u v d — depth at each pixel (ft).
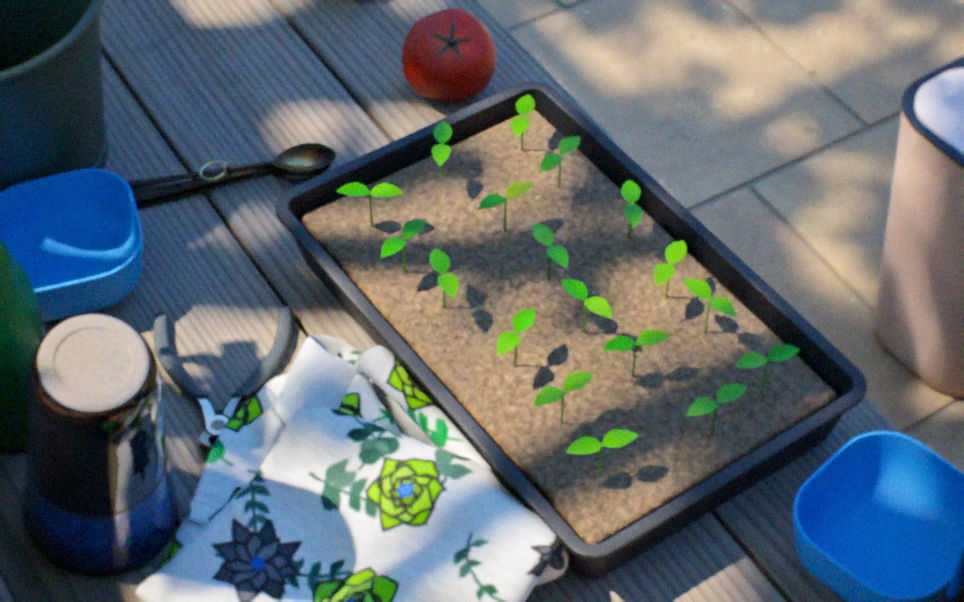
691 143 8.180
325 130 4.022
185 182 3.881
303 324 3.632
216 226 3.813
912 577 3.174
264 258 3.748
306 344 3.451
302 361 3.429
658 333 3.298
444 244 3.591
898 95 8.429
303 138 4.004
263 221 3.823
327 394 3.407
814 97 8.412
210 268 3.728
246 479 3.319
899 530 3.248
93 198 3.760
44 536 3.133
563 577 3.204
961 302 6.725
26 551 3.227
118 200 3.740
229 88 4.123
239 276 3.712
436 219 3.639
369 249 3.581
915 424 7.061
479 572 3.054
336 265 3.505
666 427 3.272
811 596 3.171
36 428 2.877
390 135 4.022
